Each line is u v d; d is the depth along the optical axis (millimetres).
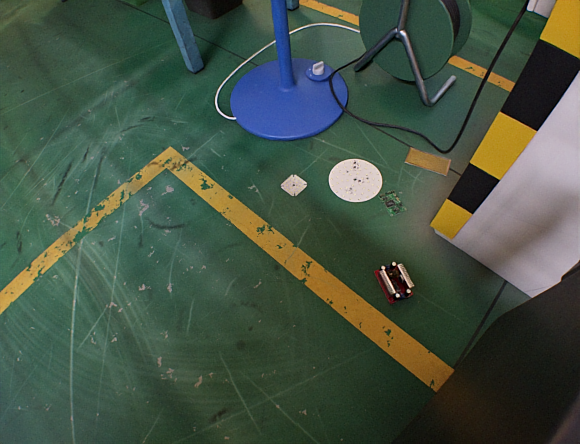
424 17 659
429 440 258
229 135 826
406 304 582
